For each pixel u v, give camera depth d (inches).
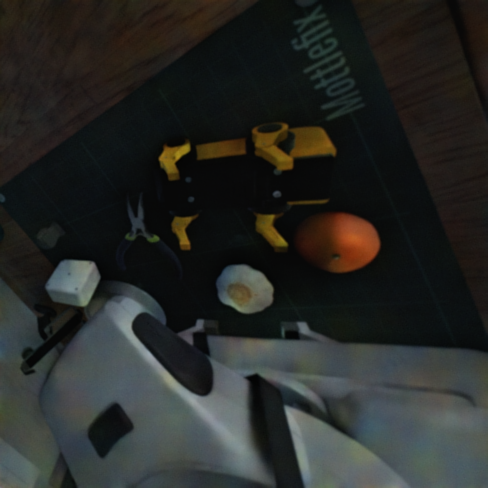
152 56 9.73
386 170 8.43
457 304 9.55
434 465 3.82
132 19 9.39
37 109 13.20
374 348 5.85
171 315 16.96
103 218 15.02
